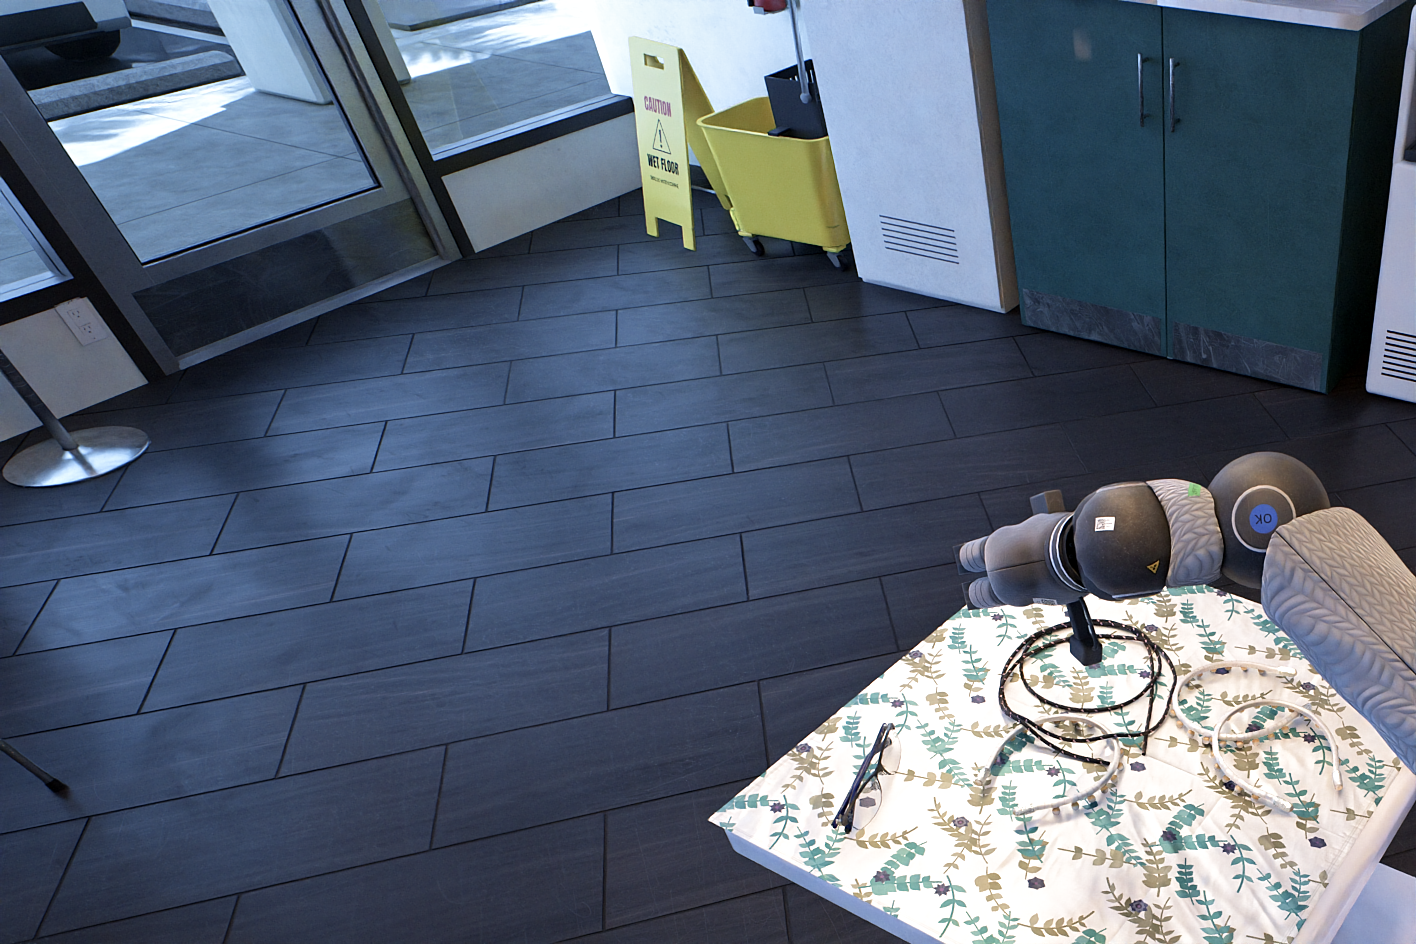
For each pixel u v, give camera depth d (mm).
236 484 2851
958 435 3104
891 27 3168
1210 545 704
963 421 3161
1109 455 3044
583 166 4206
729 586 2588
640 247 4010
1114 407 3237
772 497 2860
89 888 1934
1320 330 3172
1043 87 3046
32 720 2226
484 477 2899
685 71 3741
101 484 2839
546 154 4064
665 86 3750
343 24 3377
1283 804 1059
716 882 1972
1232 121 2893
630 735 2231
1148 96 2942
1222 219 3078
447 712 2267
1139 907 986
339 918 1900
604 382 3281
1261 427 3172
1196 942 960
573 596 2549
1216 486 708
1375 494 2930
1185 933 967
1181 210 3111
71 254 2983
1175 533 710
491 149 3879
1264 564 700
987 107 3263
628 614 2506
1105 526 706
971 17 3080
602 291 3735
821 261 3954
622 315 3606
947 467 2982
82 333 3053
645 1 3987
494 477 2901
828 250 3825
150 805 2073
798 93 3507
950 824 1050
